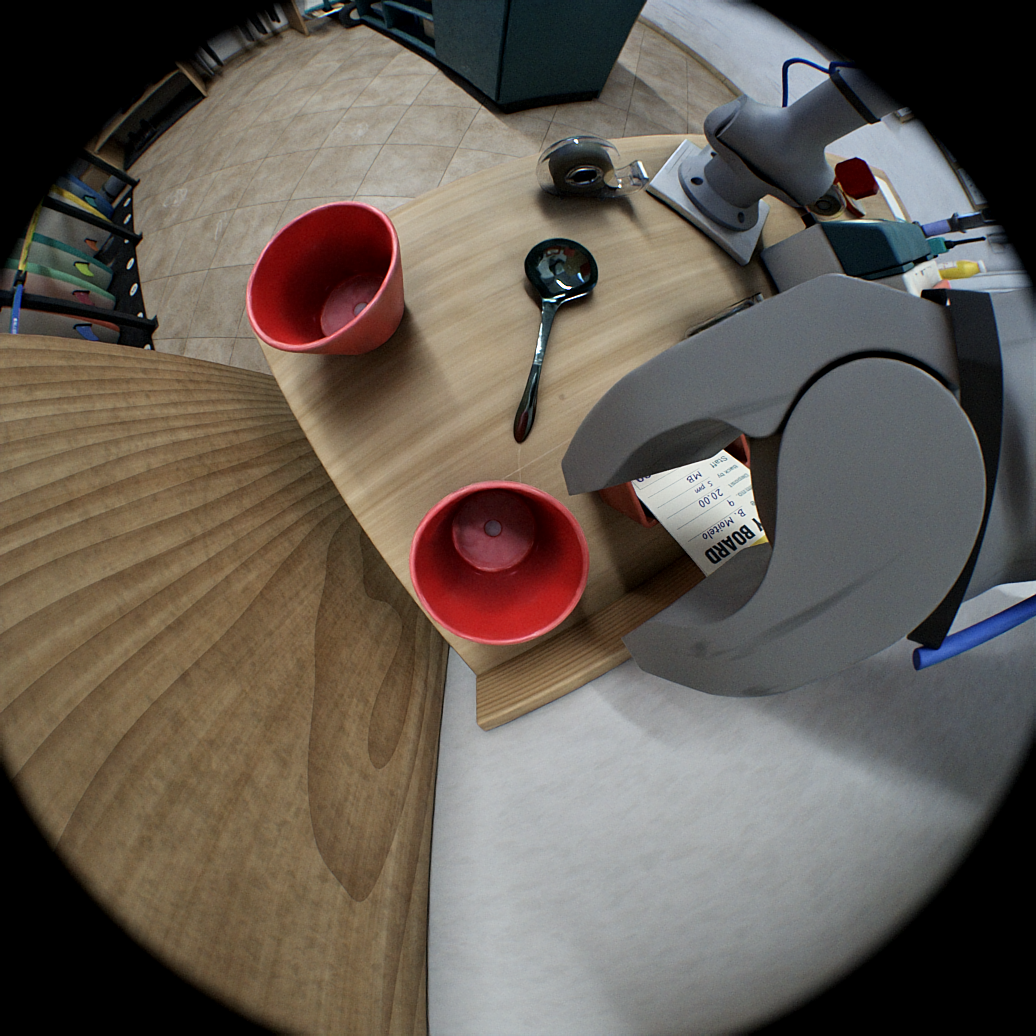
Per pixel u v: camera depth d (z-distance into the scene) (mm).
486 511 285
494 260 242
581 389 277
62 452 63
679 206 225
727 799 119
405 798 190
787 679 54
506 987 57
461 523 286
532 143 853
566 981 55
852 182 163
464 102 746
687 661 84
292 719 155
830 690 129
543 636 328
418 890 127
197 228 742
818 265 184
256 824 86
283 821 100
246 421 256
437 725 297
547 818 166
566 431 284
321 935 57
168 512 137
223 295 885
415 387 264
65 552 59
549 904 107
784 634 54
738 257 244
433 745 268
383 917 92
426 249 234
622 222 239
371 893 102
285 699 160
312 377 251
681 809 130
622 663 265
